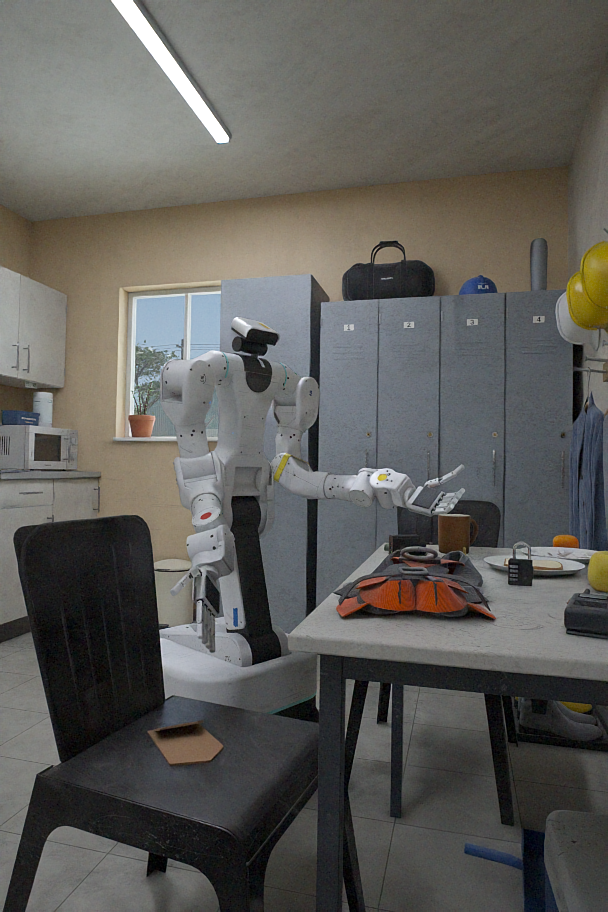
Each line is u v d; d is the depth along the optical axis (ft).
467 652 2.314
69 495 11.799
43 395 12.423
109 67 8.154
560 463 9.061
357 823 5.256
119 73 8.279
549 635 2.539
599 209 8.111
